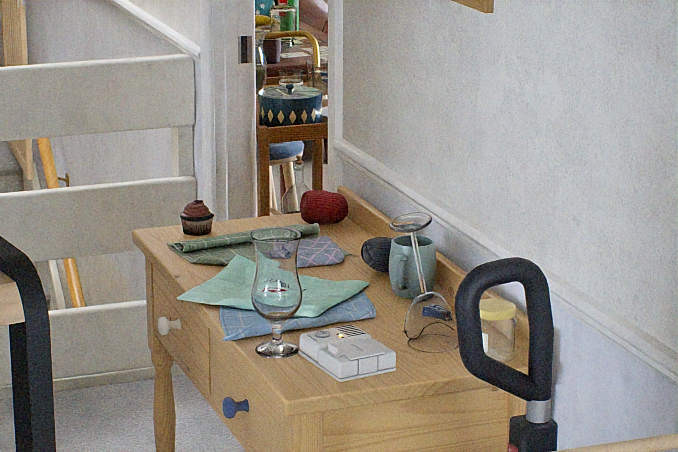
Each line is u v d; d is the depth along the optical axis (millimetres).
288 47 5455
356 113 3422
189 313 3074
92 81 4406
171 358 3379
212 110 4372
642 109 2378
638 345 2408
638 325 2448
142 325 4641
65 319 4558
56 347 4570
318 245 3179
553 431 2200
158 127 4505
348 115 3466
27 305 1360
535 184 2710
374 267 3058
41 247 4479
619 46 2420
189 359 3107
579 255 2595
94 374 4671
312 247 3172
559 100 2606
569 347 2656
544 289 2145
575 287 2617
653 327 2409
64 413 4497
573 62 2552
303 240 3197
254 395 2742
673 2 2275
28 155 6499
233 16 4305
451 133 2996
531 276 2132
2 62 7352
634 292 2450
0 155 7058
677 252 2329
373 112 3335
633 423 2490
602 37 2463
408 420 2645
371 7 3290
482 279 2109
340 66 3467
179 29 4609
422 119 3111
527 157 2727
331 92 3493
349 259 3165
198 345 3038
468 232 2916
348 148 3435
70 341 4580
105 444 4310
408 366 2655
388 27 3219
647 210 2393
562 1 2565
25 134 4381
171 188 4563
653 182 2370
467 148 2939
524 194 2751
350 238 3290
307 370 2637
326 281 3037
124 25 5195
